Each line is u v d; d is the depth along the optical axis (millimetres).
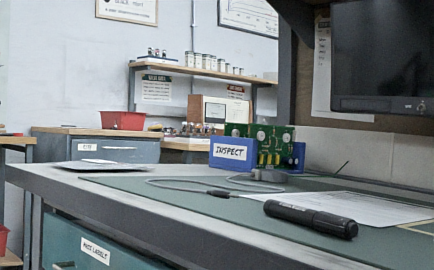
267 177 800
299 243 366
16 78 2997
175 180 759
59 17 3031
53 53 3055
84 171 883
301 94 1164
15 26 2943
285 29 1170
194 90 3473
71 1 3042
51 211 966
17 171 915
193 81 3428
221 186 690
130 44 3234
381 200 614
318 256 328
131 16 3193
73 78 3128
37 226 975
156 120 3392
